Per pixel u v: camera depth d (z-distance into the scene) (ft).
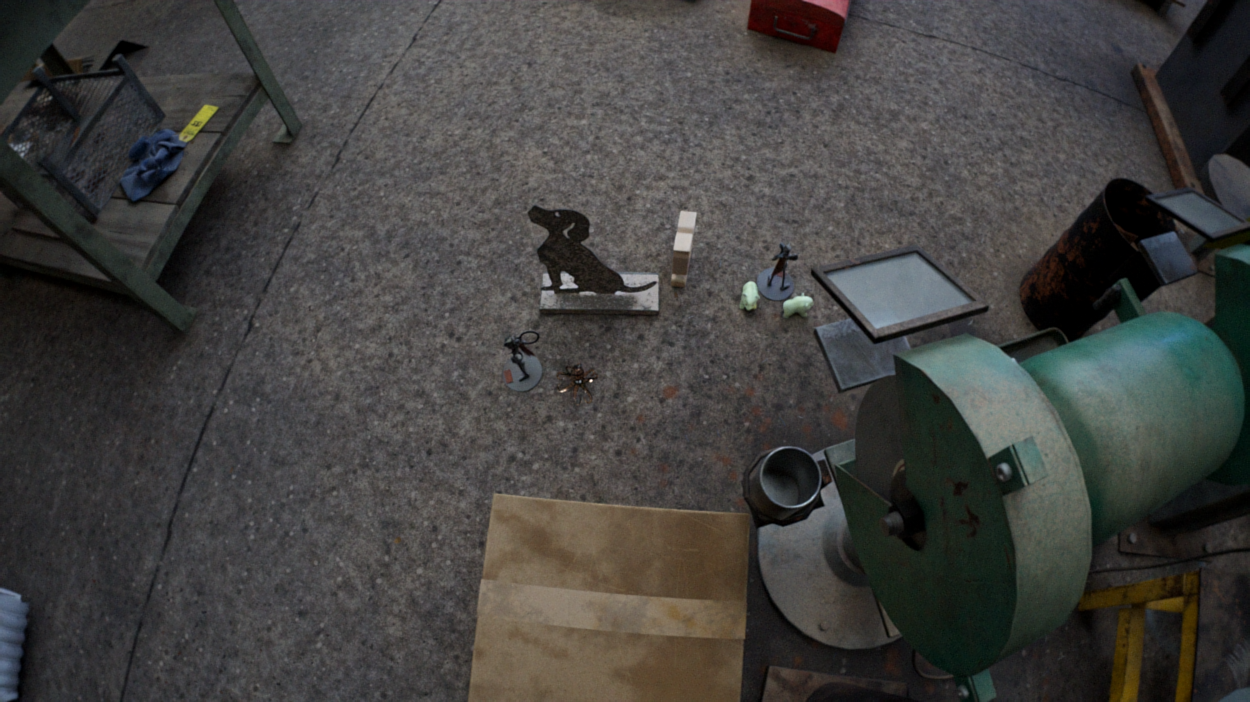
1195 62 4.342
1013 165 4.658
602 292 4.062
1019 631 0.930
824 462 2.354
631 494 3.598
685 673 2.304
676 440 3.728
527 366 3.935
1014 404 0.990
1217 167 1.792
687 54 5.171
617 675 2.306
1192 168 4.515
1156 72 5.152
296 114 5.039
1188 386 1.102
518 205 4.474
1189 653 2.086
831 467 2.313
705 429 3.753
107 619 3.193
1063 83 5.192
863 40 5.308
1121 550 3.269
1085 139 4.846
